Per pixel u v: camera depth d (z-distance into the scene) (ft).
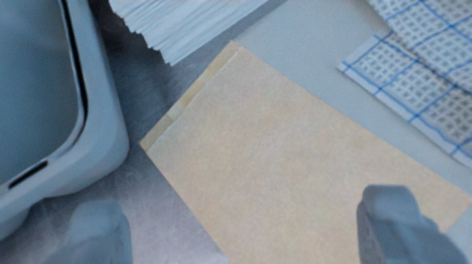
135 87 1.391
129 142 1.286
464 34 0.922
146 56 1.438
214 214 1.017
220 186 1.038
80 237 0.392
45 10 1.546
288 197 0.941
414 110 0.909
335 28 1.112
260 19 1.261
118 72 1.469
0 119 1.236
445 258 0.325
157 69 1.381
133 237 1.116
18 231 1.330
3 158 1.156
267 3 1.277
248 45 1.232
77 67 1.064
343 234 0.862
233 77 1.186
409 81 0.944
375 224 0.375
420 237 0.355
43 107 1.407
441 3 0.980
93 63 1.051
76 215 0.402
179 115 1.237
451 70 0.895
